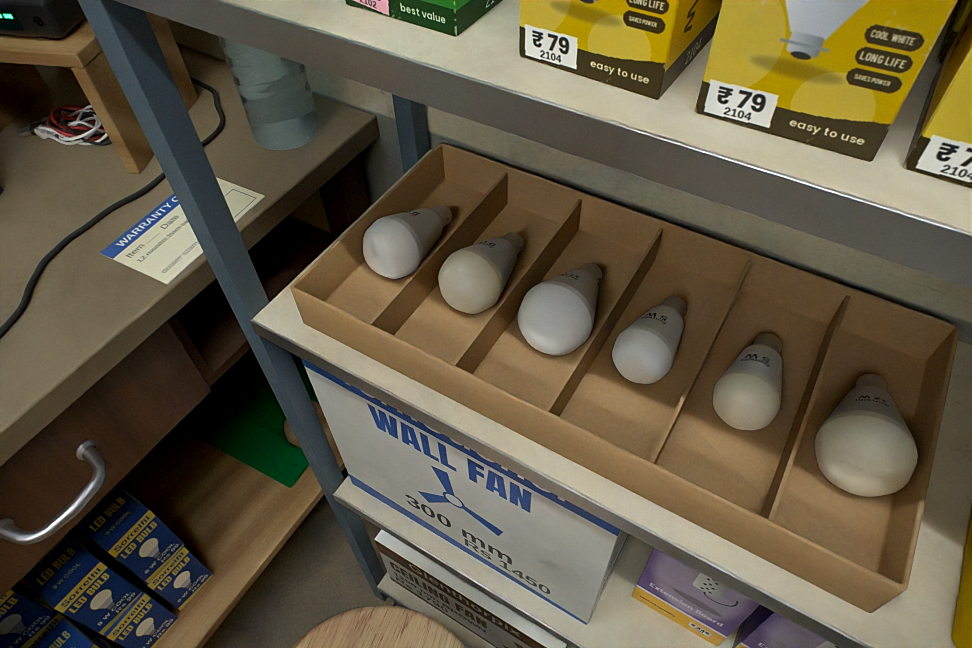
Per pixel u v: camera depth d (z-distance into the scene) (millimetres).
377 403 661
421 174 685
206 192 512
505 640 1073
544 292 542
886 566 443
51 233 668
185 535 1065
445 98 293
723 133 251
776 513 483
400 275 617
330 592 1314
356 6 321
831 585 441
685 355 573
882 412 467
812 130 240
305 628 1273
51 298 612
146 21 417
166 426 713
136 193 696
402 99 707
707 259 614
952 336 524
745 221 617
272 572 1342
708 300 612
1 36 641
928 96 256
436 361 521
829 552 418
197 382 728
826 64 222
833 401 541
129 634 897
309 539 1383
